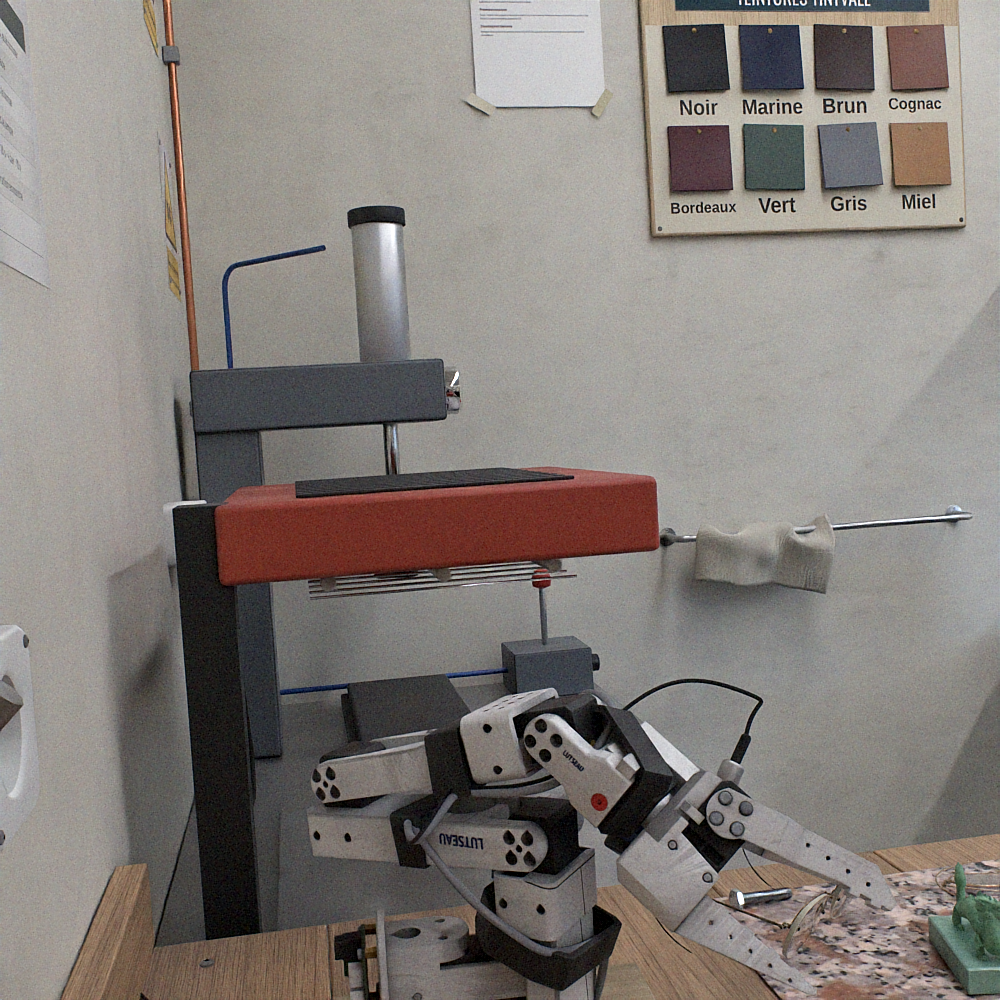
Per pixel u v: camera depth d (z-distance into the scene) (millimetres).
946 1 1924
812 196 1898
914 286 1952
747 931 507
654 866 514
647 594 1893
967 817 2019
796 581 1865
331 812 606
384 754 583
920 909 774
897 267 1944
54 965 601
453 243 1807
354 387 1453
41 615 629
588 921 580
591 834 1093
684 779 547
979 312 1976
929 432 1970
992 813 2027
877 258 1937
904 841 1999
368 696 1610
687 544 1901
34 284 672
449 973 570
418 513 863
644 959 730
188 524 843
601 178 1845
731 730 1931
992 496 1997
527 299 1832
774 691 1942
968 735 2011
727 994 680
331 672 1805
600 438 1865
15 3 671
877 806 1986
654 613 1896
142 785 949
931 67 1917
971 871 831
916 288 1952
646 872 514
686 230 1862
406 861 578
